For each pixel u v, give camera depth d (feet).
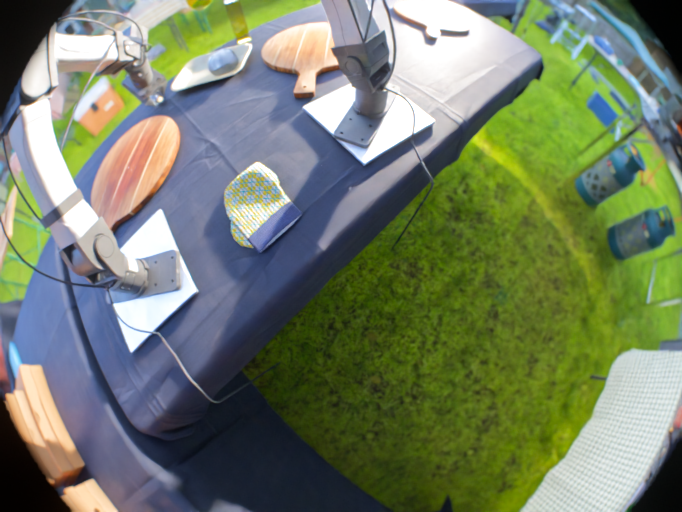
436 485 2.697
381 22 1.802
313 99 1.424
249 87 1.474
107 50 0.544
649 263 3.436
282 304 1.128
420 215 3.861
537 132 4.478
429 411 3.036
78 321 1.050
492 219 3.829
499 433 2.900
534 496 2.010
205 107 1.429
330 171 1.269
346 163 1.283
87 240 0.631
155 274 1.041
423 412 3.075
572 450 2.145
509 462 2.753
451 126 1.388
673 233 1.979
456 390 3.134
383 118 1.312
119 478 0.706
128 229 1.172
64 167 0.493
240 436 1.773
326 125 1.321
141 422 0.873
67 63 0.331
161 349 1.001
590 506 0.957
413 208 3.792
